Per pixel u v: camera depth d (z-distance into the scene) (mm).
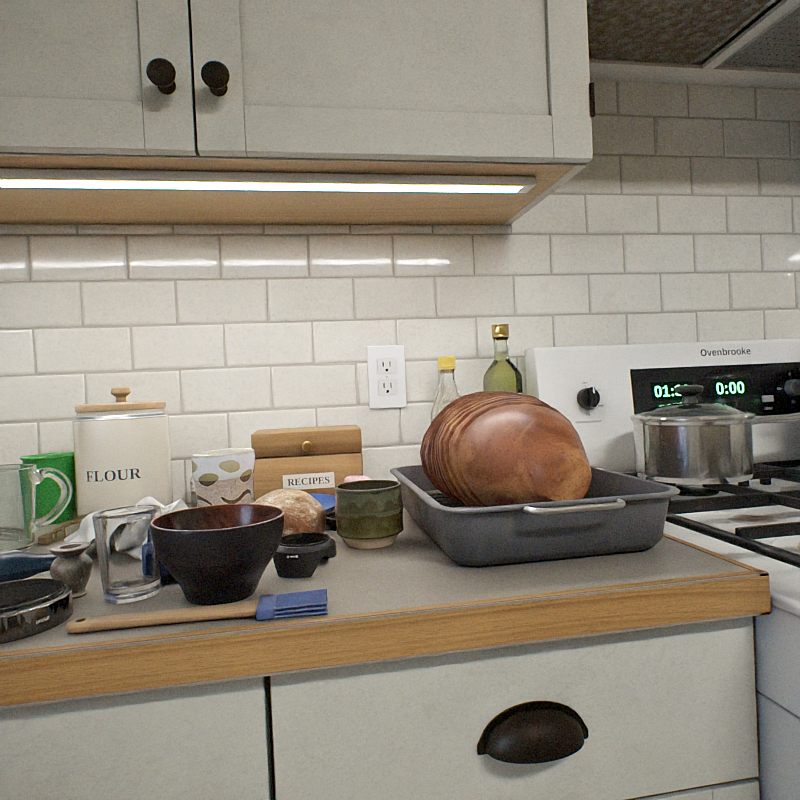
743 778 577
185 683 471
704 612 547
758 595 557
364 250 1110
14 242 1010
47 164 764
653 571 578
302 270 1092
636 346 1120
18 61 719
